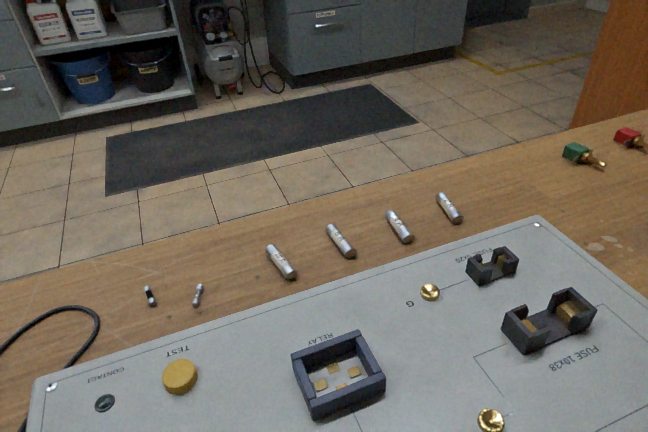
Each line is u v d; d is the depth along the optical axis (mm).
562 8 3926
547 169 461
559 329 257
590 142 500
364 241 387
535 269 297
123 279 364
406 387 235
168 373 240
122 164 2190
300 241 391
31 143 2421
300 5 2492
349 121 2441
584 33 3443
